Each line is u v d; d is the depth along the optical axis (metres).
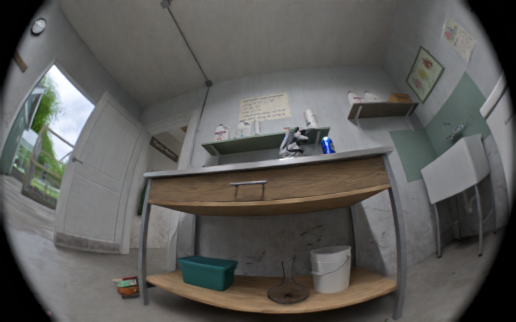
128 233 1.544
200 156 1.657
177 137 3.620
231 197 0.696
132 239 1.913
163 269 1.269
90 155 1.143
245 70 2.080
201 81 2.210
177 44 1.578
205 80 2.200
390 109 1.229
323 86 1.740
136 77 1.908
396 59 1.305
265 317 0.580
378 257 0.815
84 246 0.791
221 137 1.482
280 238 1.109
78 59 0.954
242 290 0.676
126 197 1.639
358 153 0.613
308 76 1.884
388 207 0.972
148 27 1.239
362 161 0.623
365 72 1.727
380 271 0.749
